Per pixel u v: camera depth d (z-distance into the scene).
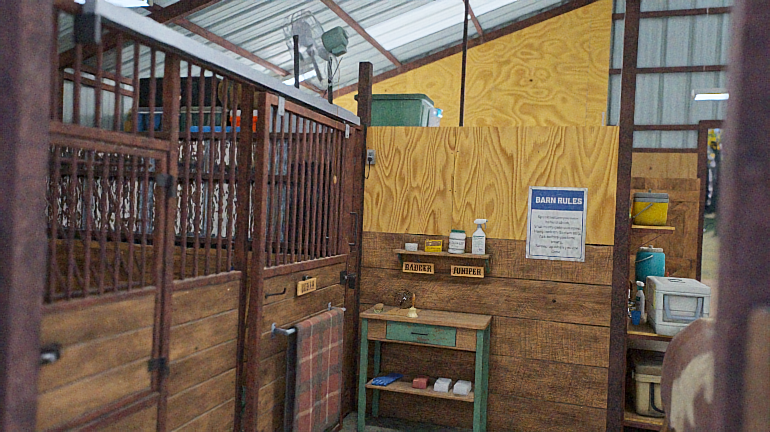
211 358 2.825
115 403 2.234
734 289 1.147
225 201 5.149
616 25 7.789
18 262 1.680
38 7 1.709
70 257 2.014
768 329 1.022
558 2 8.004
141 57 6.305
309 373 3.376
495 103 8.175
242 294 3.049
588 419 4.217
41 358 1.870
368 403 4.694
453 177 4.501
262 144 3.018
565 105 7.907
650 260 5.307
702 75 7.492
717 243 1.236
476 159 4.450
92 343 2.119
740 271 1.144
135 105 2.279
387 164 4.654
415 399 4.583
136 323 2.325
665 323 4.224
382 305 4.382
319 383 3.529
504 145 4.390
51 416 1.970
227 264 2.947
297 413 3.279
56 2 1.907
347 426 4.406
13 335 1.677
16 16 1.663
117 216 2.214
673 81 7.587
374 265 4.684
